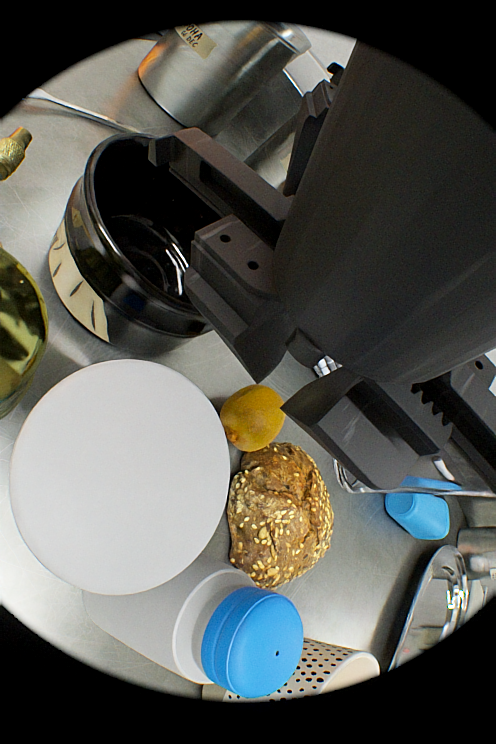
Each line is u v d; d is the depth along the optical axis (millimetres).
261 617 89
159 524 75
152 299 139
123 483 72
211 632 88
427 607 425
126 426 77
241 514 212
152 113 290
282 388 310
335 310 55
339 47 329
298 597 243
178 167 102
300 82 382
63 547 59
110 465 71
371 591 323
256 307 82
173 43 247
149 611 105
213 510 88
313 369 364
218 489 91
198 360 242
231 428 216
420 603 409
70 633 127
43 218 182
